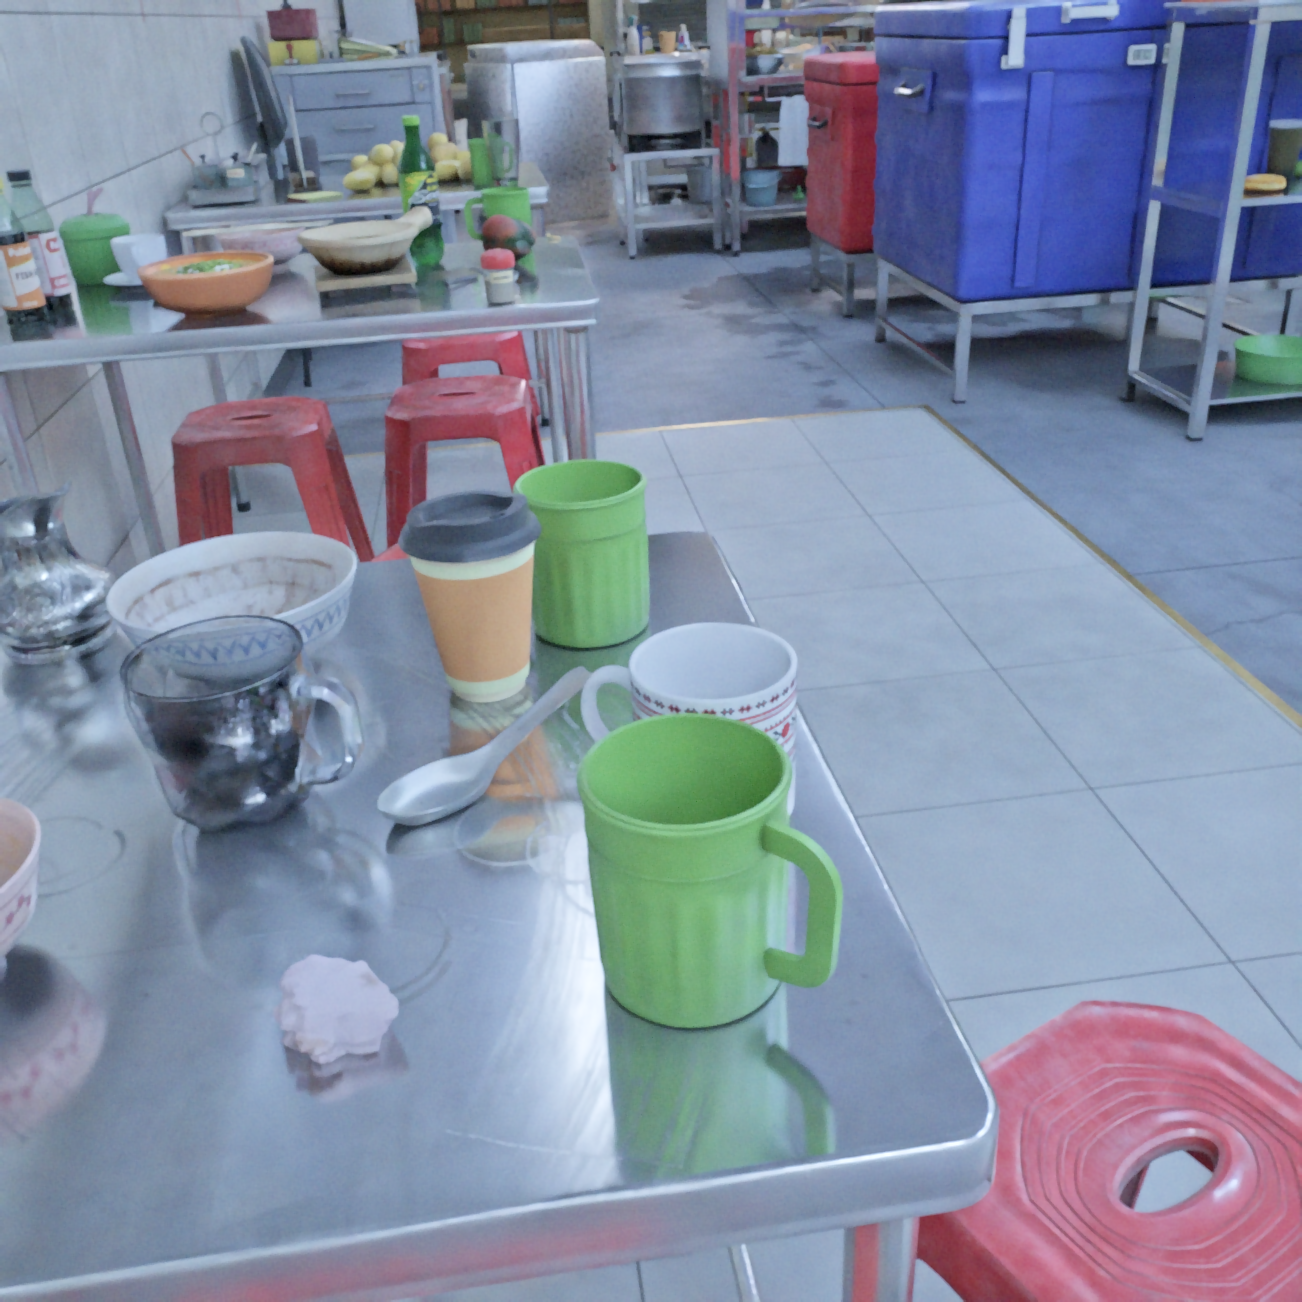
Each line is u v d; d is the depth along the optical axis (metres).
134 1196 0.435
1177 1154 1.315
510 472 2.403
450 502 0.726
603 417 3.812
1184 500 2.965
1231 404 3.612
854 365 4.204
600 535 0.755
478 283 1.907
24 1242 0.421
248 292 1.758
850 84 4.433
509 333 2.933
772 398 3.903
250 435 2.288
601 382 4.174
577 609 0.777
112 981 0.535
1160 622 2.408
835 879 0.446
